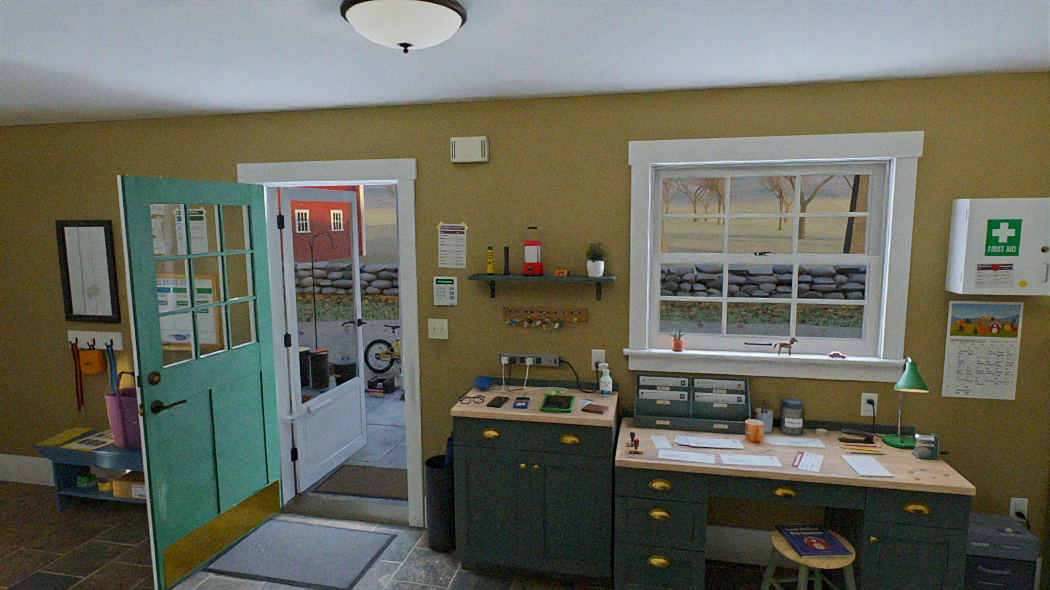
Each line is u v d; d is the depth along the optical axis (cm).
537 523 290.8
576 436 280.7
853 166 290.4
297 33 198.7
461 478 296.7
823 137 281.9
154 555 290.1
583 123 307.4
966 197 274.2
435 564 317.4
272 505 365.2
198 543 312.1
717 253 310.4
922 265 281.6
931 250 280.0
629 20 188.4
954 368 283.3
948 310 281.6
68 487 380.9
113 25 188.9
